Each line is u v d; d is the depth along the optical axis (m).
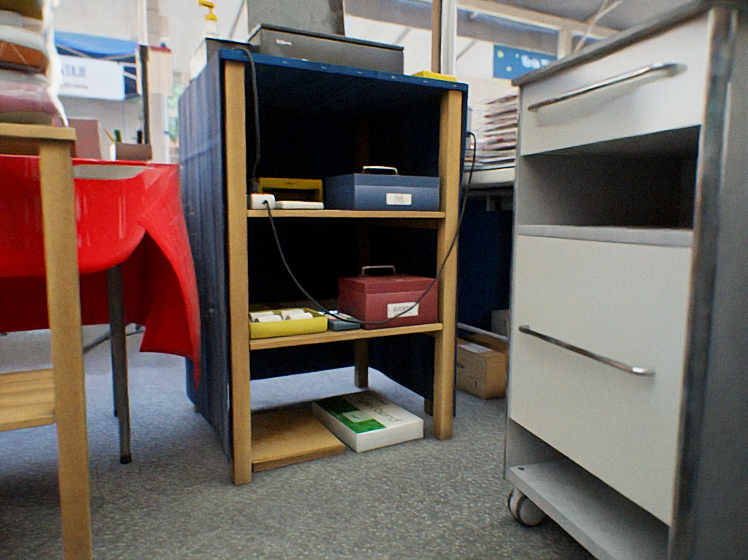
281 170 1.816
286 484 1.274
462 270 2.192
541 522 1.126
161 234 1.135
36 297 1.676
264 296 1.836
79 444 0.902
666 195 1.151
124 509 1.161
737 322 0.699
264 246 1.817
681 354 0.698
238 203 1.196
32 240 1.133
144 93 2.331
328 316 1.426
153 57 3.504
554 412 0.961
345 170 1.922
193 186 1.473
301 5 1.725
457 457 1.423
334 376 2.119
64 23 6.968
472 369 1.916
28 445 1.474
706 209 0.658
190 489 1.247
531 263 1.017
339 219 1.933
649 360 0.749
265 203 1.240
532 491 1.034
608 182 1.106
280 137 1.802
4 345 2.561
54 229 0.852
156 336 1.357
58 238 0.856
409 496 1.225
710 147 0.650
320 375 2.131
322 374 2.144
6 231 1.112
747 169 0.675
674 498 0.706
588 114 0.855
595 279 0.850
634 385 0.777
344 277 1.505
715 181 0.655
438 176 1.570
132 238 1.180
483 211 2.208
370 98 1.526
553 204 1.076
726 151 0.662
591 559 1.006
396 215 1.380
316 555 1.011
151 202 1.210
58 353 0.873
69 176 0.854
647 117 0.741
